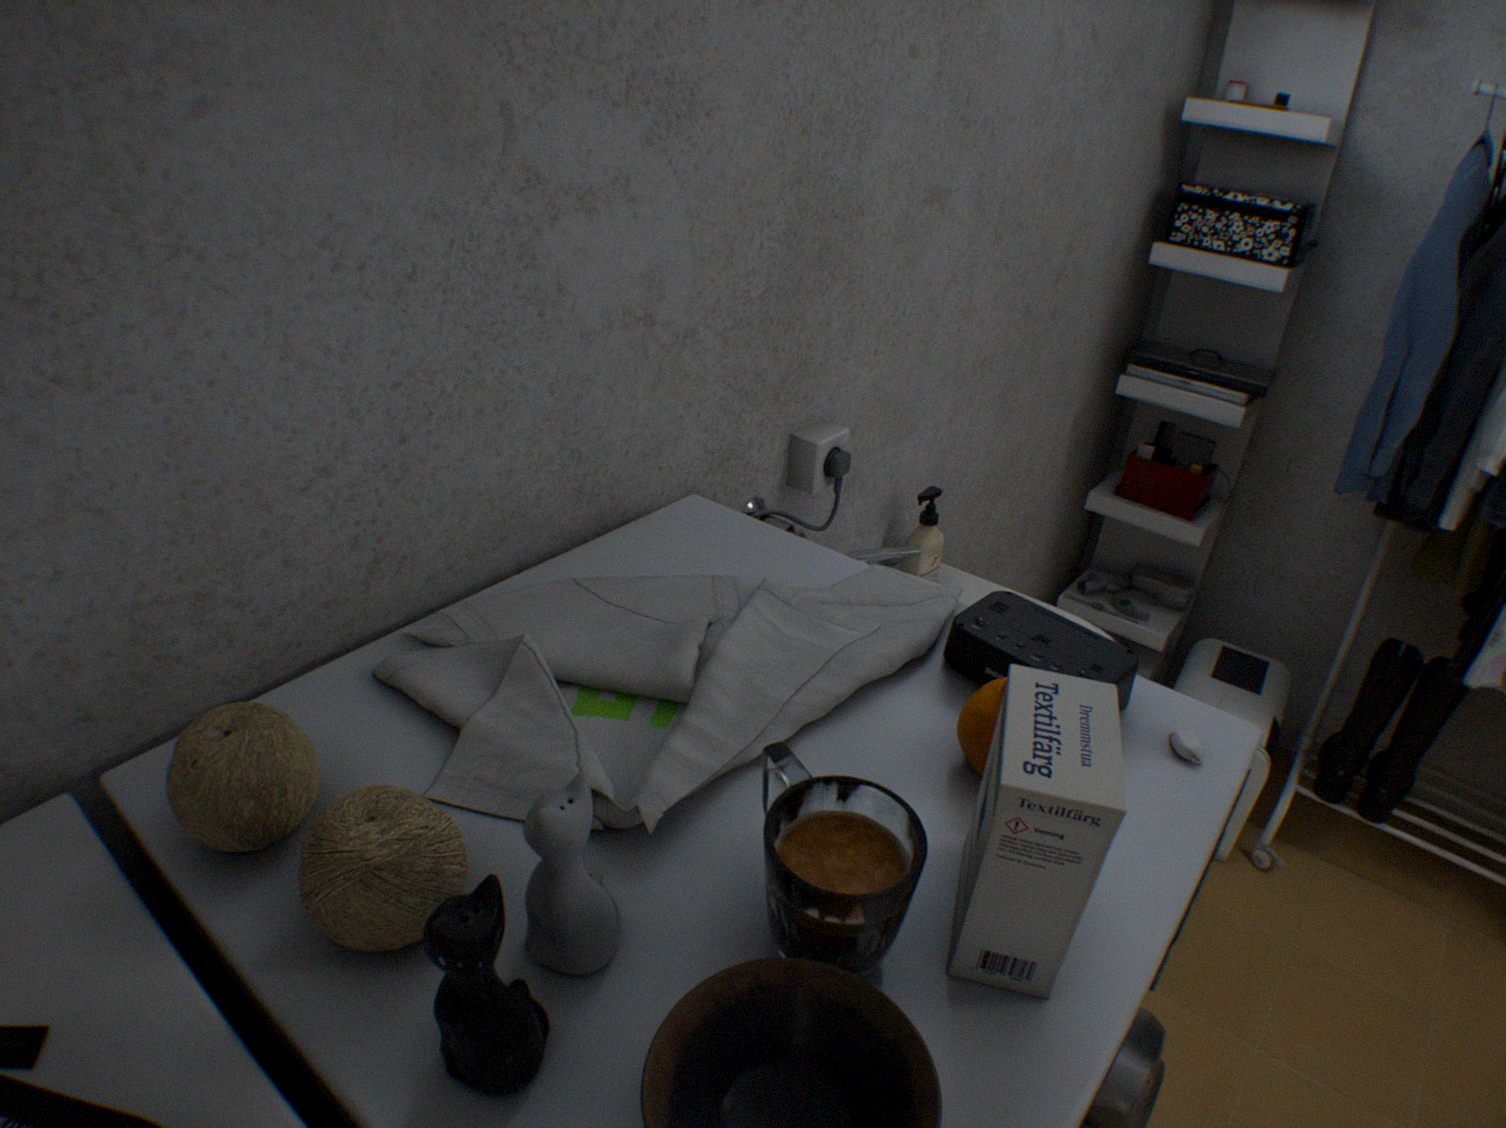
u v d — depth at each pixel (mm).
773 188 927
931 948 471
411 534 732
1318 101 1780
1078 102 1452
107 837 606
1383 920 1954
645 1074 350
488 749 568
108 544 540
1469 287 1391
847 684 635
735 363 989
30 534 498
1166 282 2194
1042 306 1655
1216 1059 1659
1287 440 2160
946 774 588
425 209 631
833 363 1150
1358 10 1656
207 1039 398
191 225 509
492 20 610
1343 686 2304
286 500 632
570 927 429
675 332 893
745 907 489
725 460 1042
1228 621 2447
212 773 460
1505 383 1411
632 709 624
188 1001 414
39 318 460
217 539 600
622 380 860
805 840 444
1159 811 566
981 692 572
